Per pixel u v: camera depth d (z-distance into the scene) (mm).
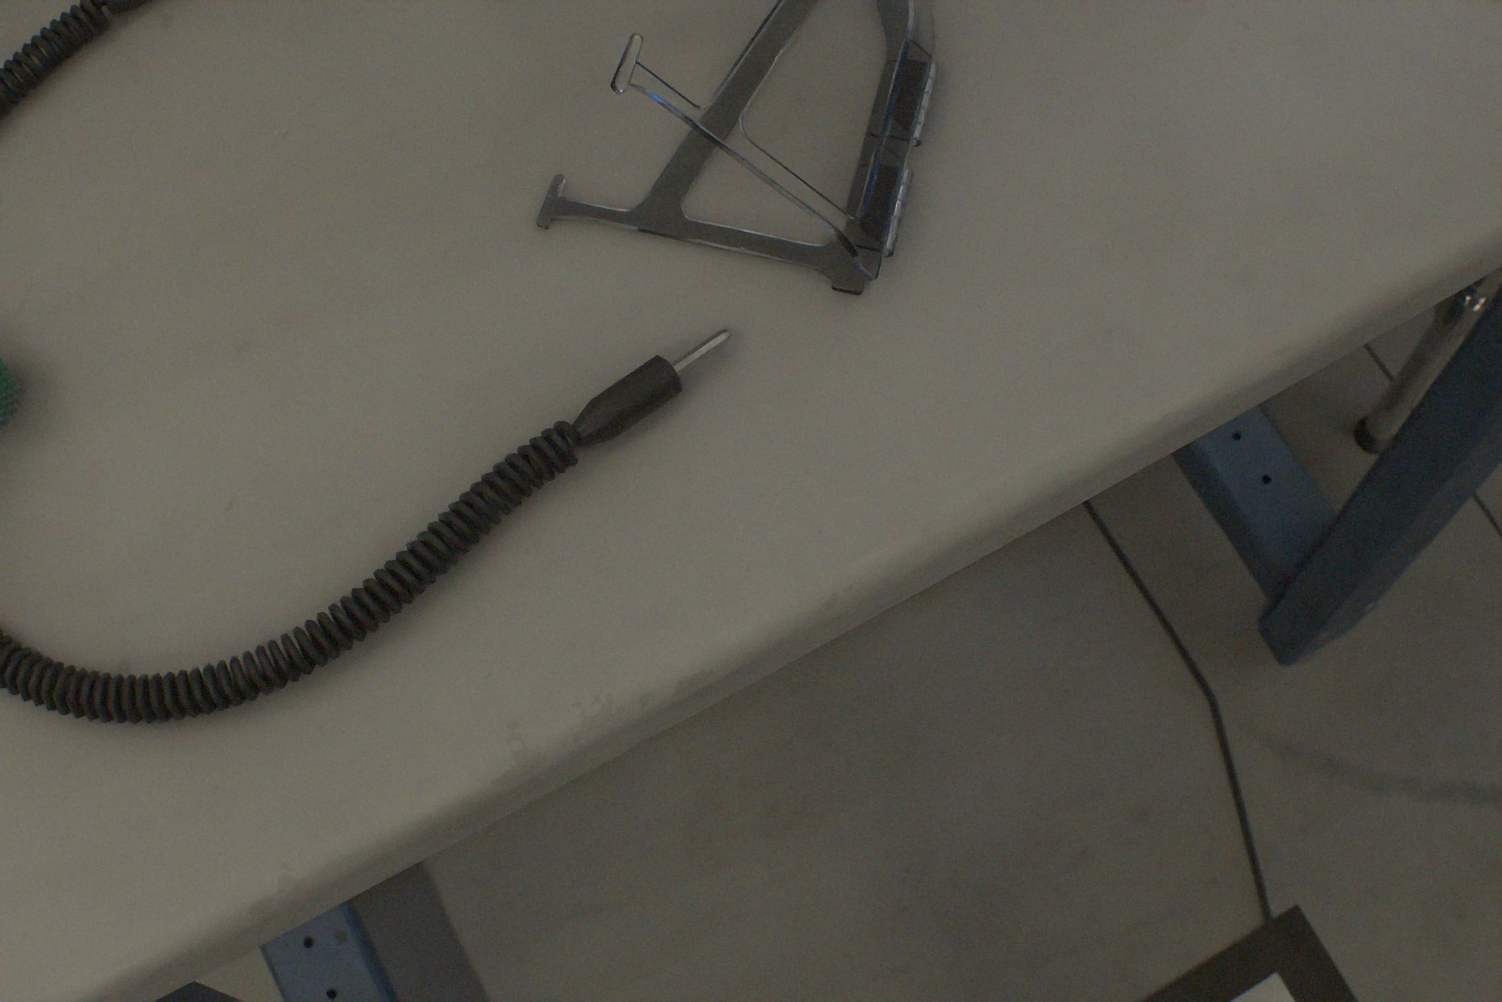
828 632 438
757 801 1318
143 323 459
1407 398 1317
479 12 493
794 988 1264
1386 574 1161
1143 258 455
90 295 463
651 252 461
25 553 435
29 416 450
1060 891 1283
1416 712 1323
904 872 1294
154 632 426
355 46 490
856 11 488
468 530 422
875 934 1277
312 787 410
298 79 487
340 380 450
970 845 1299
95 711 413
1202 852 1290
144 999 411
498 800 417
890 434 439
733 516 432
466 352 452
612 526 432
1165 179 464
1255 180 463
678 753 1334
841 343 449
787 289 455
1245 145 468
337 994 1199
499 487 425
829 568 426
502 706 416
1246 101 473
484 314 455
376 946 1286
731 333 451
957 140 471
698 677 420
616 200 467
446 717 415
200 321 458
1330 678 1336
